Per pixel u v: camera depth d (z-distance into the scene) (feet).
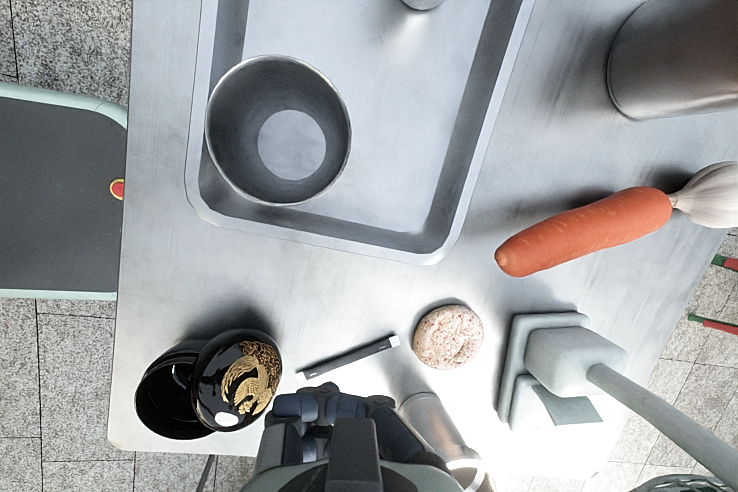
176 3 0.712
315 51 0.772
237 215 0.776
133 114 0.757
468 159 0.818
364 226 0.900
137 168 0.787
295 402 0.546
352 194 0.877
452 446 0.857
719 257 4.185
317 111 0.640
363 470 0.255
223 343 0.786
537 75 0.866
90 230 2.311
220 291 0.900
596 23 0.852
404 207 0.908
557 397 1.004
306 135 0.731
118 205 2.293
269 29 0.746
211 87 0.690
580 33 0.853
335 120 0.558
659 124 0.955
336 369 1.022
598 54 0.874
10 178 2.160
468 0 0.790
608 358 0.888
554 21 0.836
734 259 4.062
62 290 2.395
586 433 1.260
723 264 4.131
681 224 1.060
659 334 1.175
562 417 0.957
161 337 0.911
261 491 0.316
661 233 1.059
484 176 0.921
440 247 0.856
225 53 0.706
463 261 0.984
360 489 0.242
